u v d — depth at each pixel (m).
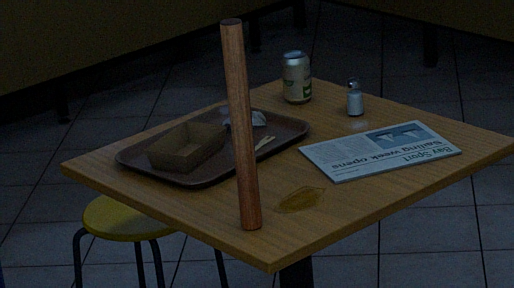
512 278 3.635
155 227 3.120
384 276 3.712
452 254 3.796
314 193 2.529
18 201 4.429
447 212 4.052
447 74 5.186
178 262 3.911
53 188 4.503
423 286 3.639
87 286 3.821
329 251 3.884
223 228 2.426
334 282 3.707
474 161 2.602
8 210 4.368
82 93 5.374
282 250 2.322
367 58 5.451
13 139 4.966
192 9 5.285
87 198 4.399
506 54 5.339
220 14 5.389
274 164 2.678
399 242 3.896
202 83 5.353
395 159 2.628
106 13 5.012
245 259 2.338
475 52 5.396
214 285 3.755
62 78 5.006
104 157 2.796
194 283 3.777
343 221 2.407
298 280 2.814
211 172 2.661
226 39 2.261
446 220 4.002
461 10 4.973
